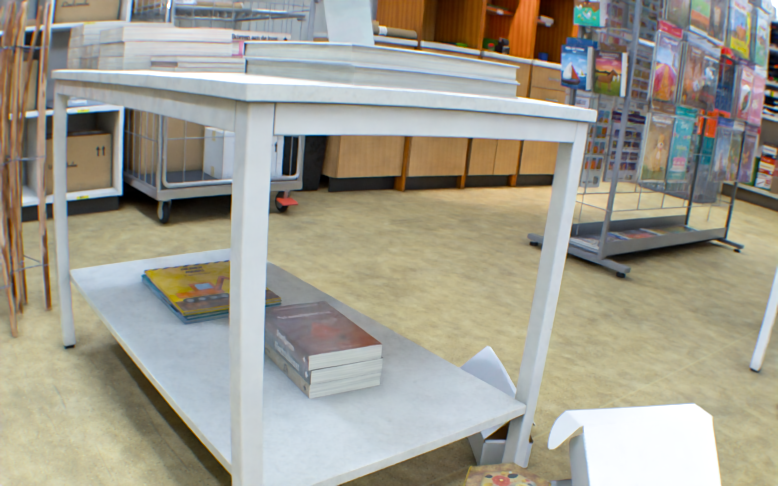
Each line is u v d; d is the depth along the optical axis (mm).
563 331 2031
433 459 1300
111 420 1288
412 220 3227
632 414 1094
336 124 686
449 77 807
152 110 819
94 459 1154
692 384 1752
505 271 2573
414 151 3843
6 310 1732
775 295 1786
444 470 1267
